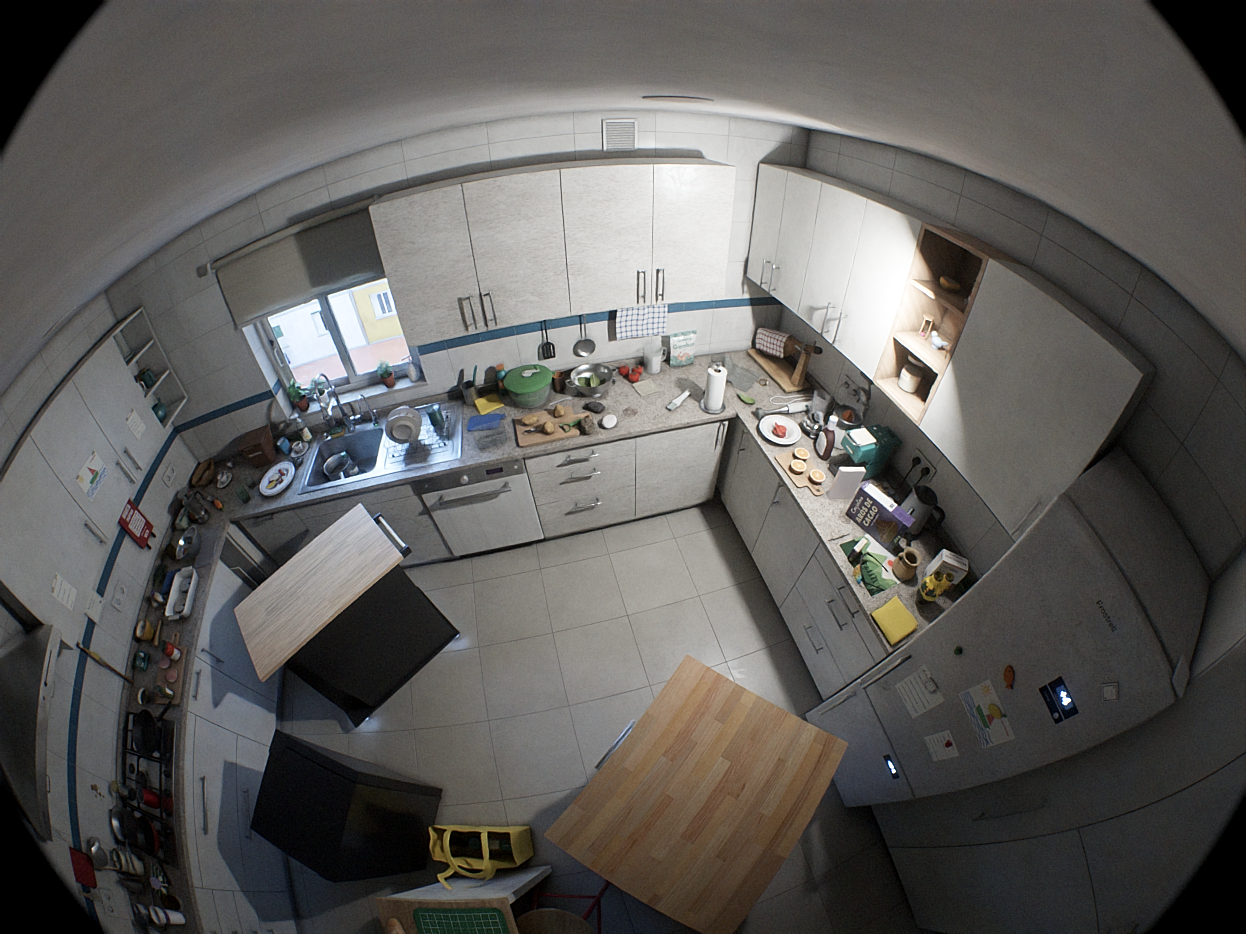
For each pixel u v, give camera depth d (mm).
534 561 2679
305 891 1021
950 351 1143
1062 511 591
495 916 718
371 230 1600
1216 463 330
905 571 1491
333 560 1602
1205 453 374
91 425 863
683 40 167
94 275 259
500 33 132
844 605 1652
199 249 1234
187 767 835
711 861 861
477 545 2525
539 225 1595
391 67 146
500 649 2253
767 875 809
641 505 2702
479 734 1894
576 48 189
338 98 177
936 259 1179
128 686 902
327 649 1467
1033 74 52
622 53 213
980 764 770
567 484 2383
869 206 1283
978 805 804
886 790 1214
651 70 299
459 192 1393
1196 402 393
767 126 1712
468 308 1766
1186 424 444
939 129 299
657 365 2510
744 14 106
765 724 1162
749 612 2407
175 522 1614
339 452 2259
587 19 124
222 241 1282
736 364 2637
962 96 129
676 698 1243
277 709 1768
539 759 1820
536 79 326
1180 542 443
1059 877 330
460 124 1230
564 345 2407
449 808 1586
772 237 1978
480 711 1986
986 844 703
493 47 159
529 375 2259
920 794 1013
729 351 2754
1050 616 617
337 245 1579
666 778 1059
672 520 2904
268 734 1532
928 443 1666
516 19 113
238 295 1498
